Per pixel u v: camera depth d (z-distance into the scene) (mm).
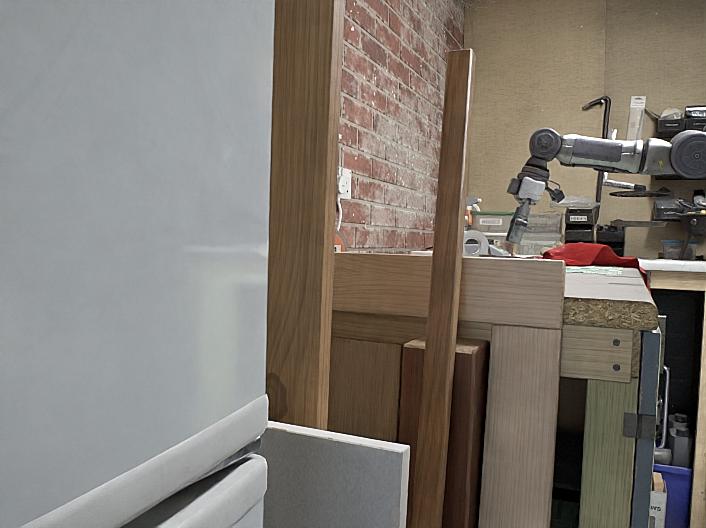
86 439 147
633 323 585
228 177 210
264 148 238
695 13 2453
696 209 2334
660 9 2509
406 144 2216
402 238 2217
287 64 389
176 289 182
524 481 592
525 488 591
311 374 379
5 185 123
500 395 610
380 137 1994
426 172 2446
